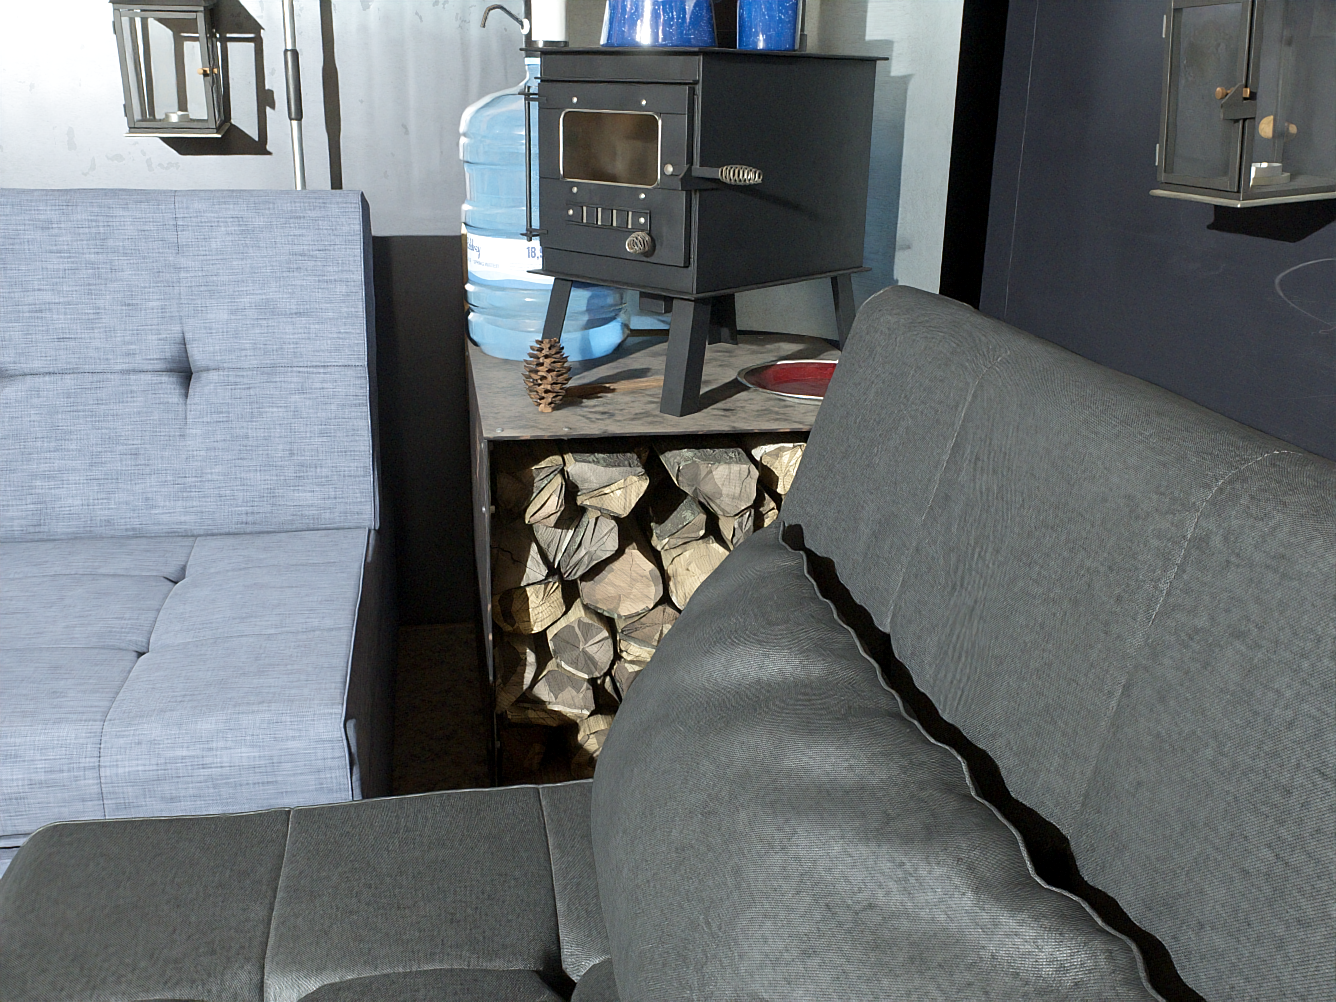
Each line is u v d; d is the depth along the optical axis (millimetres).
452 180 2230
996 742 722
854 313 1940
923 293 1042
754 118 1645
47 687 1323
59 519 1746
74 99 2083
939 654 807
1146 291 1570
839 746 704
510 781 1792
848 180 1835
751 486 1700
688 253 1622
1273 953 495
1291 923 489
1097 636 651
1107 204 1652
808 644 826
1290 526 547
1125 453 671
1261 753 526
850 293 1923
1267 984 495
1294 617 530
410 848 1055
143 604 1537
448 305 2296
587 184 1701
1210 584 582
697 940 676
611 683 1790
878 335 1024
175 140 2130
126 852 1043
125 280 1761
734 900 664
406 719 2113
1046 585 707
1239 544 569
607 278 1734
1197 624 583
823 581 1007
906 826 637
